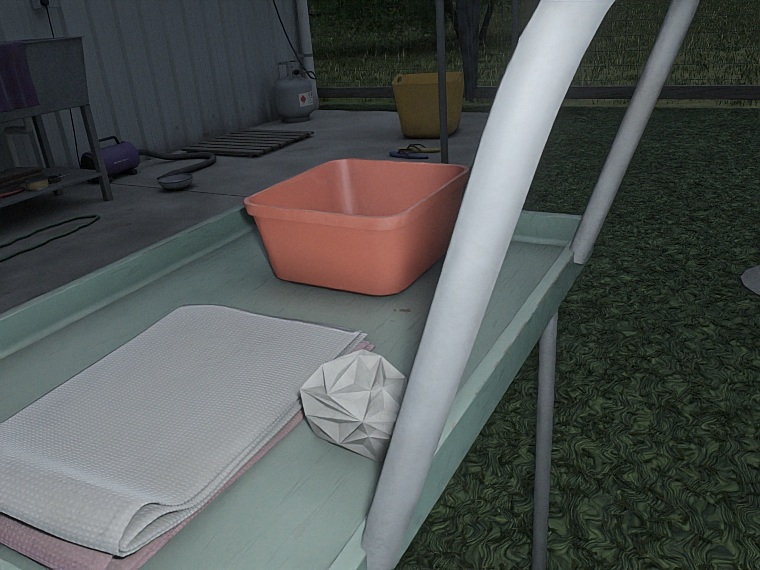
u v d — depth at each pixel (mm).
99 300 661
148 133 4307
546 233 725
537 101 186
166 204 3293
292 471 407
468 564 1098
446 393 245
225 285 686
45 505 345
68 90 3117
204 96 4699
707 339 1710
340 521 365
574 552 1109
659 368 1602
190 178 3517
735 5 15316
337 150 4152
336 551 346
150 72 4248
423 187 745
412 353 528
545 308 545
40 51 2950
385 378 405
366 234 587
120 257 2625
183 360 526
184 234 752
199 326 571
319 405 410
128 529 329
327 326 552
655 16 13837
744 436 1343
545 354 744
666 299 1935
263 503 383
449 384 242
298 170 3742
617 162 563
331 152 4111
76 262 2610
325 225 606
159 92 4306
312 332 543
